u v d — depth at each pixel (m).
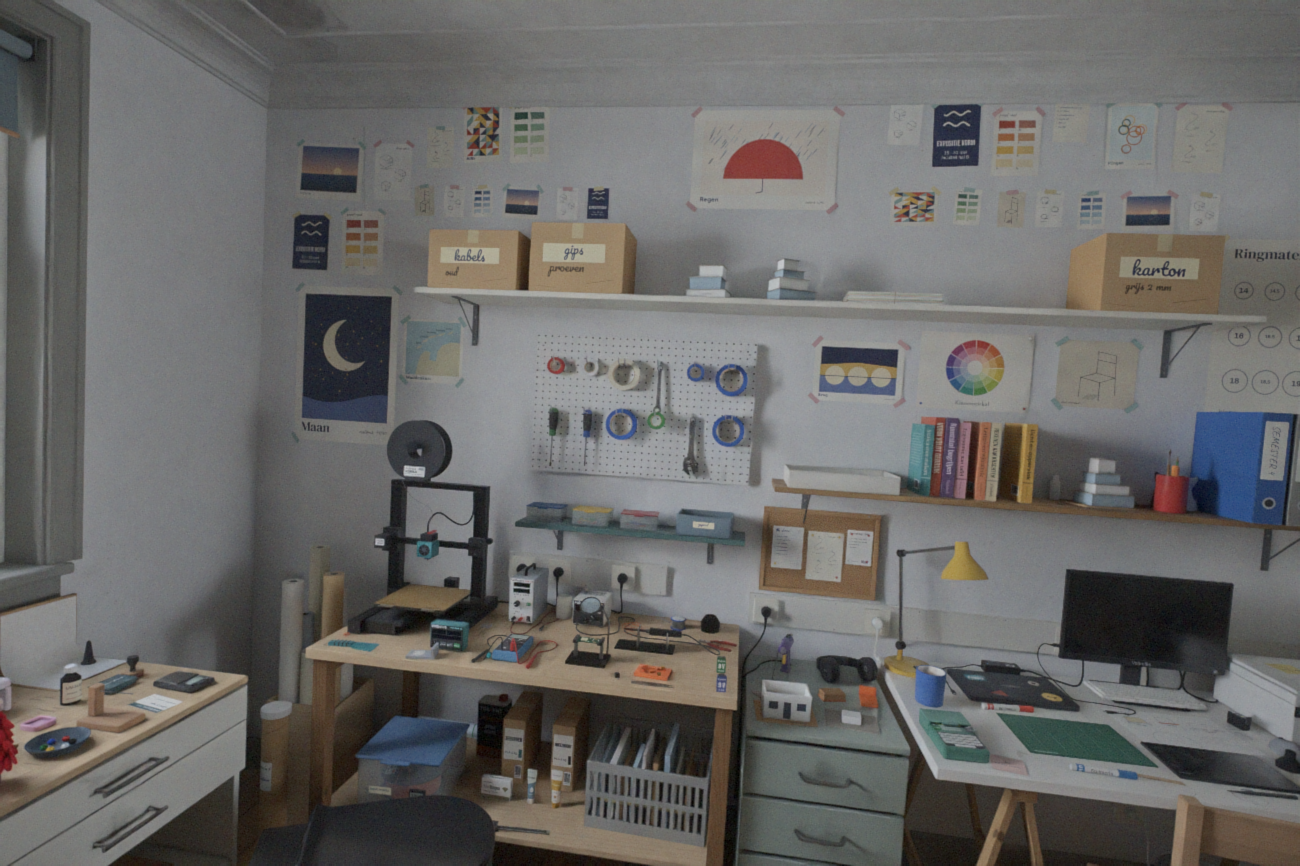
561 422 2.417
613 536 2.430
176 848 1.842
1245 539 2.130
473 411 2.488
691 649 2.084
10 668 1.698
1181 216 2.119
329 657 1.909
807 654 2.346
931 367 2.245
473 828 1.620
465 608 2.222
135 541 2.117
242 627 2.606
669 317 2.368
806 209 2.281
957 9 1.860
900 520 2.282
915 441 2.158
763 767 1.791
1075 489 2.197
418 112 2.471
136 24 1.999
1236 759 1.680
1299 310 2.080
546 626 2.217
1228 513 1.957
